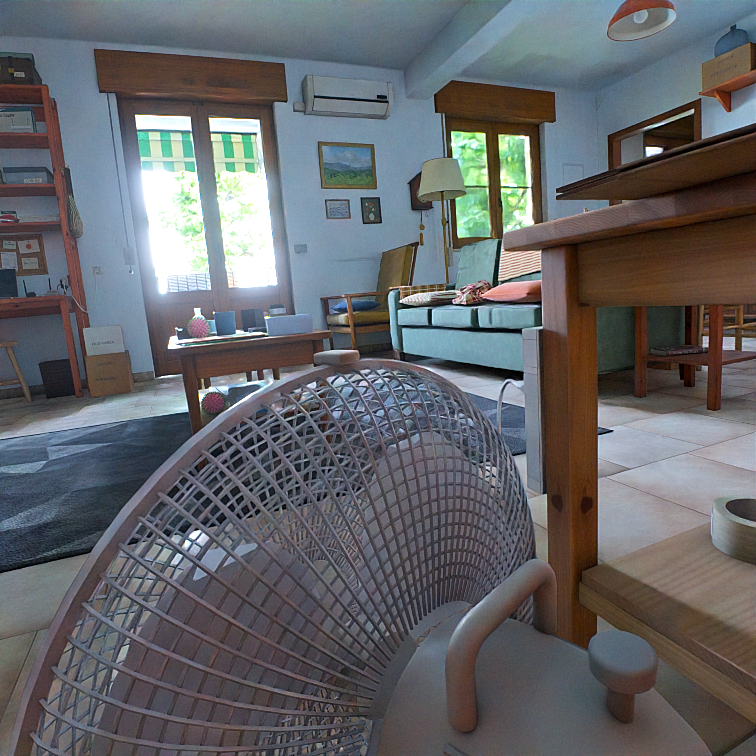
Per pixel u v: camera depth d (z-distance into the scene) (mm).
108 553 172
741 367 2619
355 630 269
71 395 3672
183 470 189
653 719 171
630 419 1823
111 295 3998
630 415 1877
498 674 192
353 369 250
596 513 592
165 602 184
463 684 173
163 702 193
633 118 5237
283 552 209
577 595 597
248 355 1641
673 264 430
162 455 1846
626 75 5189
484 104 5027
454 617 233
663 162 290
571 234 479
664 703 185
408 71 4639
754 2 3837
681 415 1817
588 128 5646
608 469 1358
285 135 4372
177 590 168
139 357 4135
